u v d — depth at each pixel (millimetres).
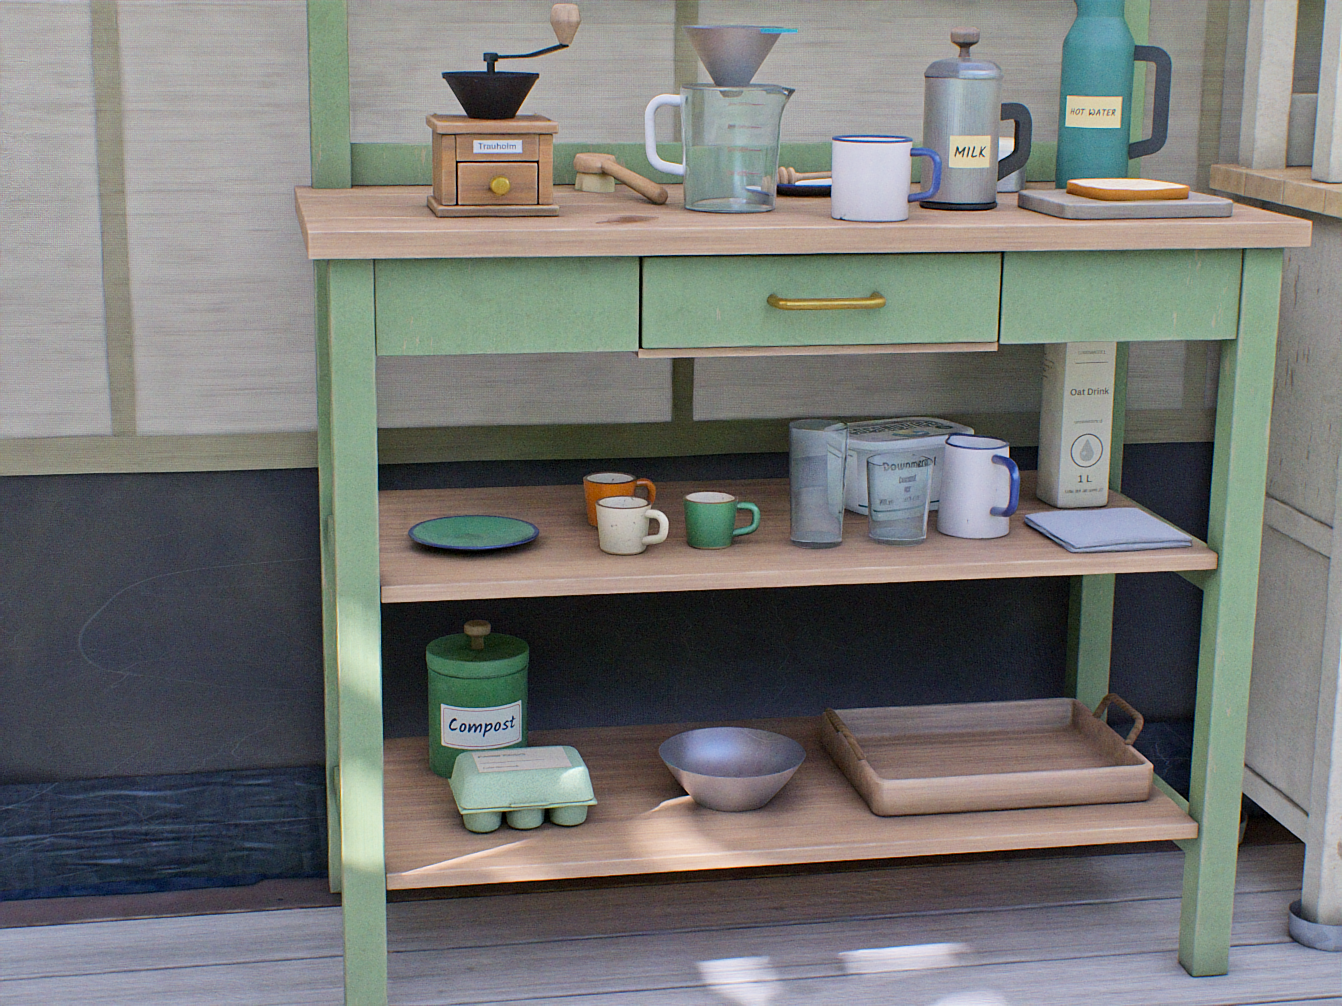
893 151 2301
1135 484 2965
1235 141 2887
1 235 2616
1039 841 2521
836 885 2838
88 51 2581
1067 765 2712
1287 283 2728
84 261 2636
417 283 2235
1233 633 2495
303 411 2733
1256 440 2445
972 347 2368
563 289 2265
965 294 2344
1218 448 2473
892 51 2770
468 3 2655
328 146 2577
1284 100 2761
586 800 2516
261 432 2726
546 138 2312
